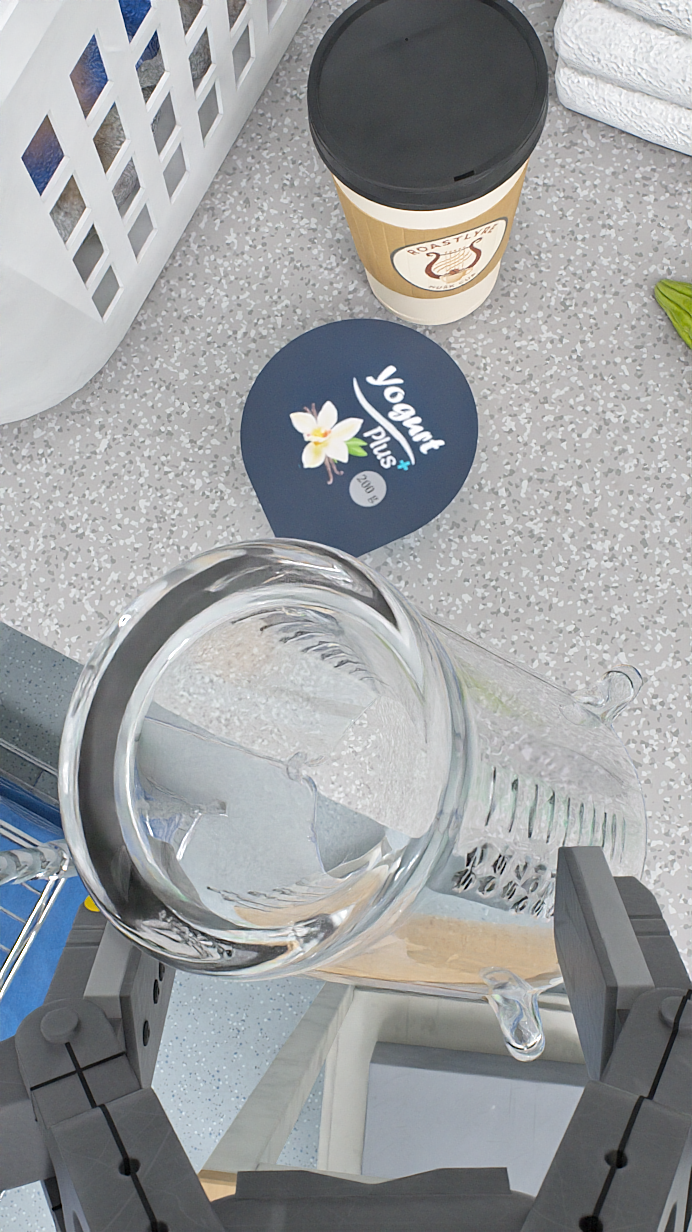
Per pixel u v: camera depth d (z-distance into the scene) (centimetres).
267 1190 12.3
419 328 55.2
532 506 53.0
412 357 48.6
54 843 86.8
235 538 54.3
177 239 56.8
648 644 51.3
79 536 55.2
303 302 56.1
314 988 136.9
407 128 41.3
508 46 41.6
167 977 18.1
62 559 55.1
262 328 56.1
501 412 54.0
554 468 53.2
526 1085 109.1
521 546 52.7
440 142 41.0
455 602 52.6
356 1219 11.8
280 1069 79.9
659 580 51.7
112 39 39.2
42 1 30.4
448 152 40.9
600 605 51.8
